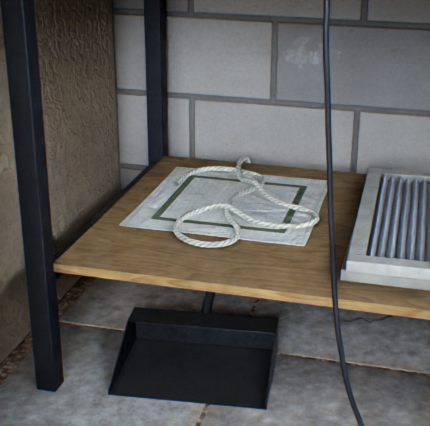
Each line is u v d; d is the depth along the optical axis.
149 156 2.110
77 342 1.783
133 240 1.634
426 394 1.615
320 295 1.430
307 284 1.467
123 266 1.528
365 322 1.868
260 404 1.580
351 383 1.648
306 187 1.903
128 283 2.034
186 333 1.772
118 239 1.638
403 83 1.953
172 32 2.048
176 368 1.689
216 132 2.116
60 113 1.852
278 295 1.445
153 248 1.600
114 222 1.715
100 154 2.098
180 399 1.593
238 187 1.901
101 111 2.076
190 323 1.708
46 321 1.555
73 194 1.965
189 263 1.541
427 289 1.447
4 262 1.676
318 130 2.047
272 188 1.896
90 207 2.072
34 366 1.698
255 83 2.043
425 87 1.943
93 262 1.543
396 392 1.620
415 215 1.673
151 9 1.967
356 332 1.828
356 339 1.801
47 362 1.590
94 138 2.051
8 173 1.654
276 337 1.705
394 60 1.938
